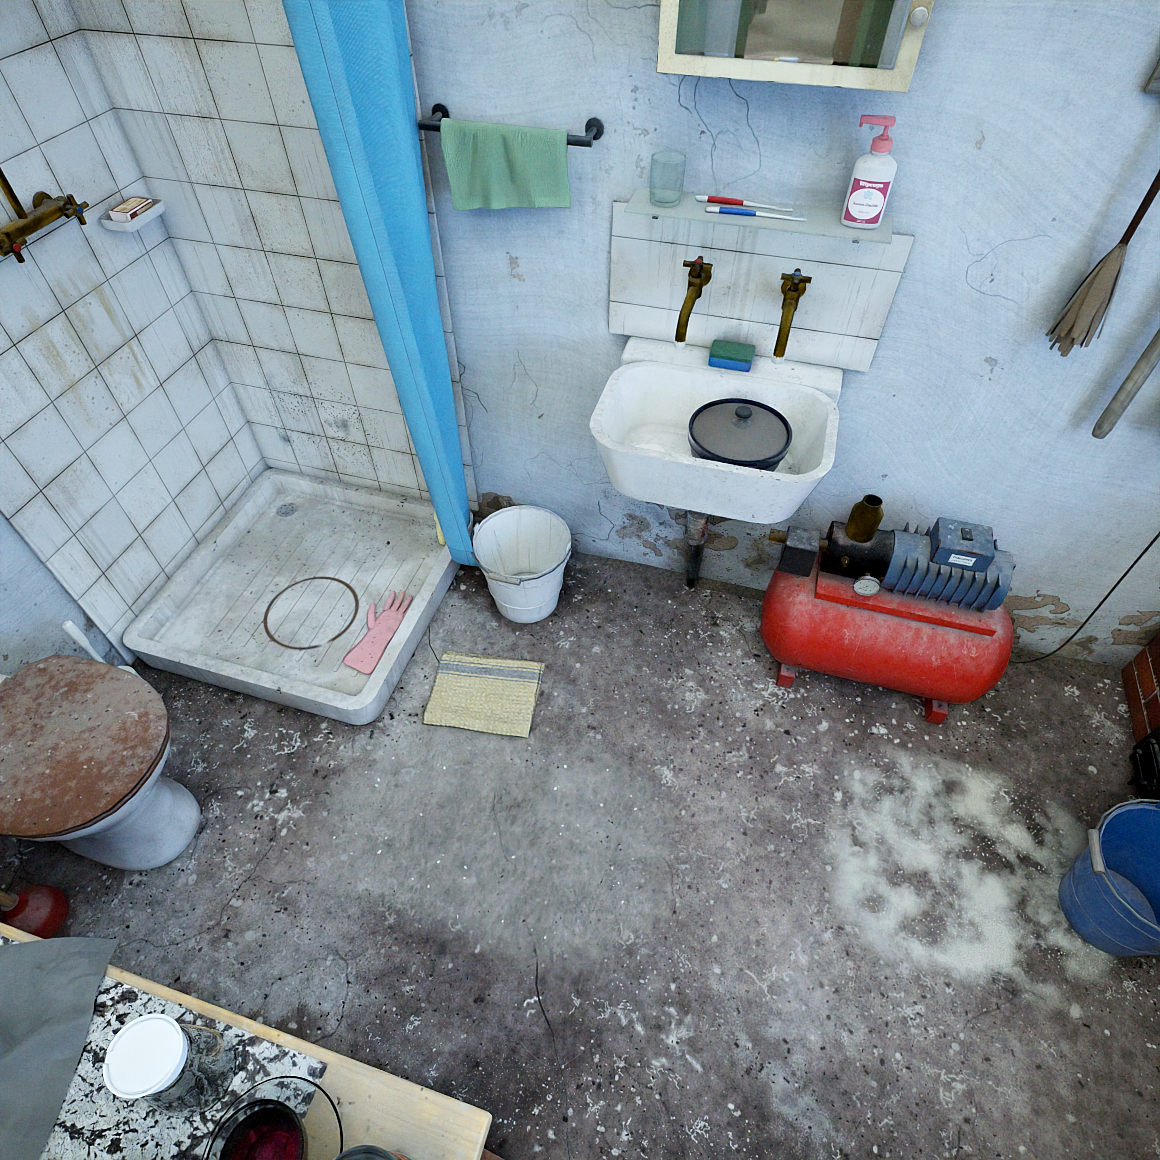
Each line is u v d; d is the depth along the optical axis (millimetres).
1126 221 1297
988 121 1252
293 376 2181
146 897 1713
